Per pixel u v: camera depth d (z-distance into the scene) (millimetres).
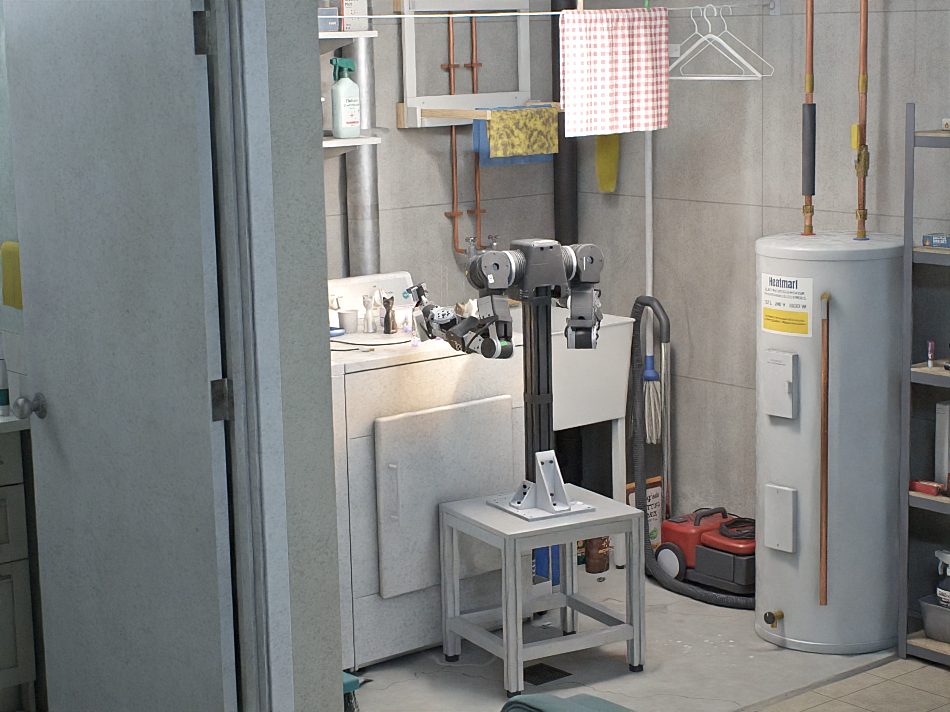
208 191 4032
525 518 5335
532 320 5347
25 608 5182
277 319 4032
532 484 5421
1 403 5096
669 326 6373
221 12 3919
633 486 6596
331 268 6258
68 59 4352
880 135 5787
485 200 6639
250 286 3995
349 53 6109
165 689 4393
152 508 4332
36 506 4755
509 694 5288
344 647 5442
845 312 5415
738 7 6165
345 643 5443
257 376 4021
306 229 4067
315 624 4206
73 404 4545
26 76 4509
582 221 6873
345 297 5993
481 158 6275
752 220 6235
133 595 4448
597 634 5391
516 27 6636
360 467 5408
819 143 5976
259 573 4104
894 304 5459
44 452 4686
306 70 4020
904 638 5522
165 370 4212
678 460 6645
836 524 5522
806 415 5496
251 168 3947
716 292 6401
